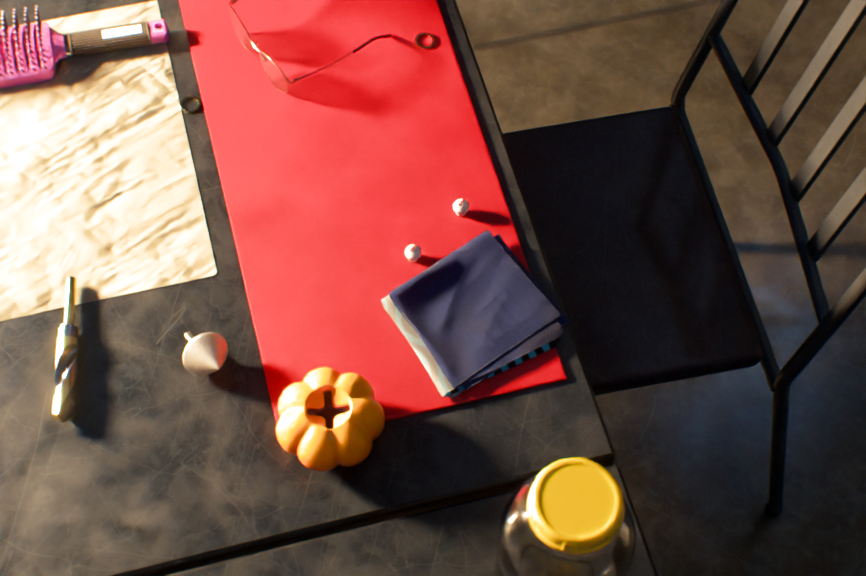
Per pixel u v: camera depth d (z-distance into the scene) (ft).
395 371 4.377
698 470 6.855
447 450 4.263
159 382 4.361
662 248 5.698
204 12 5.065
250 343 4.431
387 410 4.312
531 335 4.416
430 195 4.696
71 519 4.142
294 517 4.153
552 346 4.416
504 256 4.552
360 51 4.989
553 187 5.835
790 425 6.978
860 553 6.663
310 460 4.102
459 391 4.337
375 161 4.760
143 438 4.270
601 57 8.087
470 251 4.547
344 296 4.504
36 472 4.213
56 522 4.137
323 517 4.154
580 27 8.193
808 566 6.628
